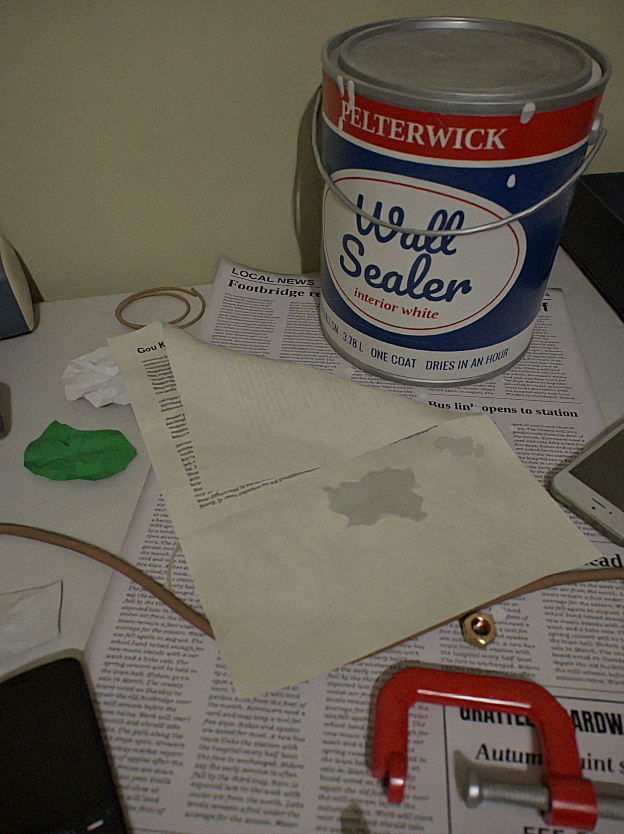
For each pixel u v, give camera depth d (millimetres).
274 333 496
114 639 319
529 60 380
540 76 359
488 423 412
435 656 313
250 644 311
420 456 404
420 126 334
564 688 302
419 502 379
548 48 397
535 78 356
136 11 424
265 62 461
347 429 410
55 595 332
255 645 311
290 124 495
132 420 428
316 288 540
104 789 260
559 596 336
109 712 294
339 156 382
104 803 256
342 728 289
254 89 472
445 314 409
